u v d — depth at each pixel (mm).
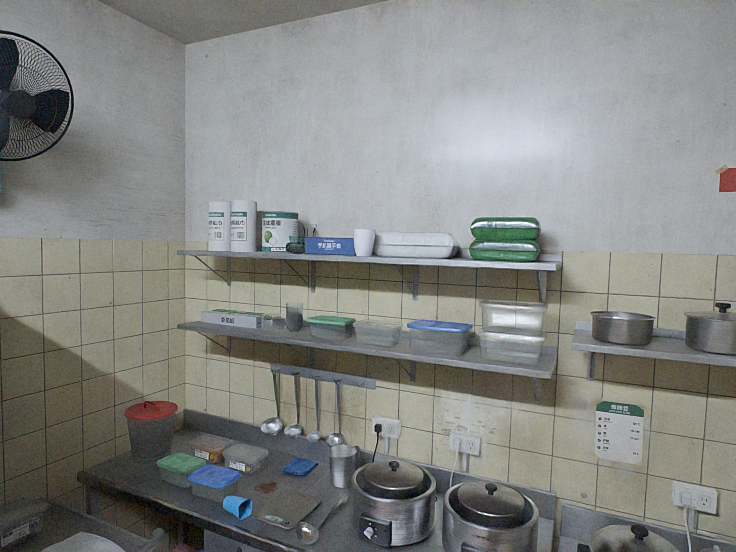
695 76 1517
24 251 1794
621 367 1648
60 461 1958
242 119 2303
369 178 2028
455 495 1638
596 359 1681
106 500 2159
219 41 2342
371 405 2075
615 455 1668
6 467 1773
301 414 2236
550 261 1722
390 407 2036
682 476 1584
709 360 1303
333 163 2099
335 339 1917
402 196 1967
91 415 2074
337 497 1865
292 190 2198
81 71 1956
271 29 2207
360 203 2051
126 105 2152
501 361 1613
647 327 1424
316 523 1687
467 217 1855
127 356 2223
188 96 2446
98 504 2057
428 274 1935
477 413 1875
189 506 1773
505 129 1778
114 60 2087
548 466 1769
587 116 1657
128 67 2151
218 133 2371
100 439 2118
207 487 1914
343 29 2047
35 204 1821
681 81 1534
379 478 1634
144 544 1467
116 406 2183
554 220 1719
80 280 2001
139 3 2019
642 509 1640
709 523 1557
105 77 2053
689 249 1546
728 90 1482
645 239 1599
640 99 1586
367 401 2082
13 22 1719
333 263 2123
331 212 2115
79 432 2027
